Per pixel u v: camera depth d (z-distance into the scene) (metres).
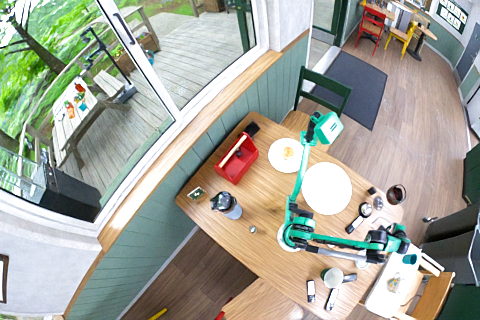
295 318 0.838
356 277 0.637
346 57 2.237
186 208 0.944
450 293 0.604
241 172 0.916
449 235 0.695
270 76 1.144
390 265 0.622
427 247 0.883
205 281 1.423
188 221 1.382
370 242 0.333
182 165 0.943
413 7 1.780
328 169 0.885
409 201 1.316
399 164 1.490
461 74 1.399
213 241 1.564
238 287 1.363
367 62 2.152
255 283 0.982
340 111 1.118
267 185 0.921
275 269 0.752
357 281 0.640
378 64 2.111
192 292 1.393
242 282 1.377
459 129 1.371
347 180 0.835
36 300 0.354
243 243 0.827
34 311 0.323
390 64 2.087
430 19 1.583
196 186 0.985
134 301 1.371
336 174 0.868
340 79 2.061
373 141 1.655
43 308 0.395
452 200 1.110
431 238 0.932
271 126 1.055
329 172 0.880
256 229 0.778
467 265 0.318
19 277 0.271
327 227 0.783
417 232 1.165
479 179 0.719
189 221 1.397
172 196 1.020
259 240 0.820
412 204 1.294
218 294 1.359
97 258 0.709
